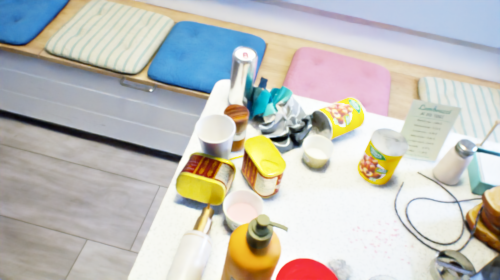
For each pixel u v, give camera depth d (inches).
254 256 23.74
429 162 39.30
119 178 69.80
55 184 67.76
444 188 37.23
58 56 61.56
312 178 36.61
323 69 63.31
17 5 65.96
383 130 35.79
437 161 39.50
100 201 66.54
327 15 67.03
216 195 31.95
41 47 62.51
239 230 24.85
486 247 33.81
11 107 72.41
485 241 33.99
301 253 31.75
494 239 33.00
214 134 36.21
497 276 30.76
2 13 64.22
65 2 69.60
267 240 23.17
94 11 67.47
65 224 63.31
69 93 66.42
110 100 65.35
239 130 35.58
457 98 62.06
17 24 62.85
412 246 33.15
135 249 61.82
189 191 32.33
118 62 59.94
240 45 65.90
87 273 58.74
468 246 33.69
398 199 36.07
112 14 67.06
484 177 36.77
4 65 65.36
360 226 33.87
